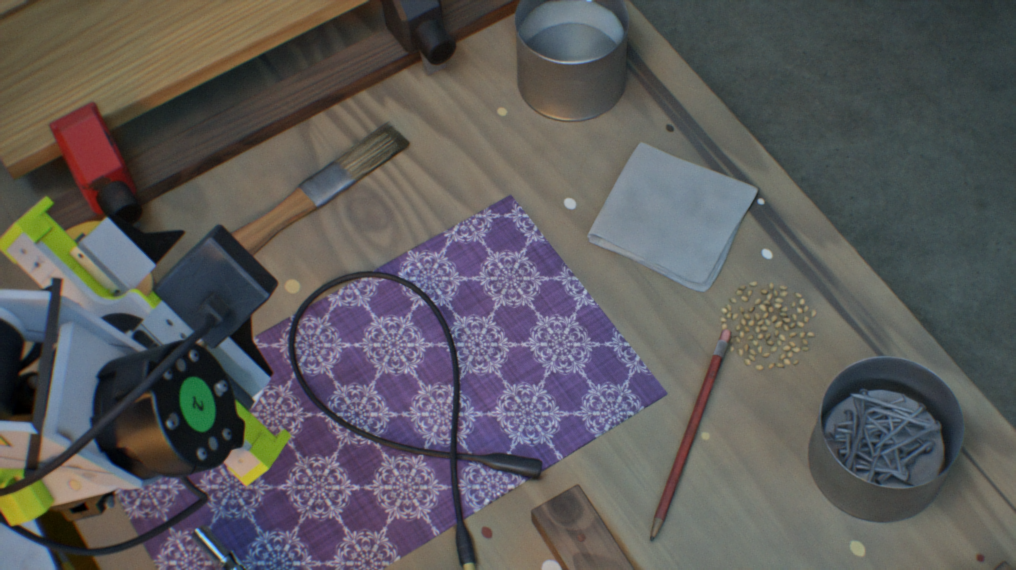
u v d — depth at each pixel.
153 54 1.174
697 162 1.213
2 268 1.157
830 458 1.031
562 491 1.071
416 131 1.225
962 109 2.172
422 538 1.050
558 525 1.016
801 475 1.079
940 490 1.074
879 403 1.072
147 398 0.678
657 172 1.202
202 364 0.715
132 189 1.156
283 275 1.156
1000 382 1.952
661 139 1.224
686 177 1.201
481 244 1.170
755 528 1.059
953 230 2.068
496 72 1.256
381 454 1.081
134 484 0.697
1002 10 2.268
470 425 1.093
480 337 1.129
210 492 1.064
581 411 1.100
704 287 1.154
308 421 1.093
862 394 1.077
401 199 1.192
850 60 2.214
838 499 1.058
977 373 1.958
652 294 1.152
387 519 1.056
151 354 0.693
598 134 1.226
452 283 1.152
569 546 1.008
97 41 1.180
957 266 2.039
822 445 1.038
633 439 1.092
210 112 1.233
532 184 1.201
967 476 1.080
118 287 0.796
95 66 1.168
